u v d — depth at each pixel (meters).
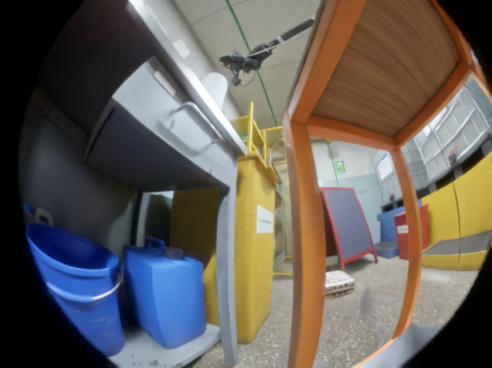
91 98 0.172
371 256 1.344
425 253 0.427
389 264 0.821
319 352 0.170
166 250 0.267
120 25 0.067
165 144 0.214
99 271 0.080
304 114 0.216
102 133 0.169
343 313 0.411
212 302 0.401
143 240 0.550
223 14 0.915
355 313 0.365
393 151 0.286
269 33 1.184
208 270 0.468
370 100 0.200
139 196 0.600
